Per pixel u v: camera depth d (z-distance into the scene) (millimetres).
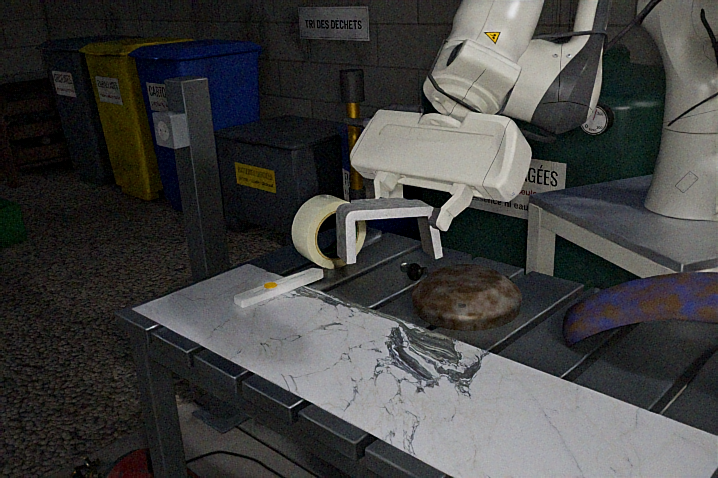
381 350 896
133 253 3481
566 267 2221
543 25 2829
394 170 754
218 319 1000
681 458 678
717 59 1094
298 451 1966
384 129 789
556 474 664
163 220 3945
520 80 816
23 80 5700
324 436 758
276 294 1062
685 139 1157
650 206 1230
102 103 4245
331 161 3381
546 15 2809
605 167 2050
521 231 2295
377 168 769
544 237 1350
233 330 966
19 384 2376
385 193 771
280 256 1220
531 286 1058
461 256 1182
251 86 3909
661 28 1149
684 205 1180
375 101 3558
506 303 948
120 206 4233
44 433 2108
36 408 2235
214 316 1009
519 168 690
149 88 3825
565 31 2774
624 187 1364
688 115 1144
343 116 3743
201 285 1114
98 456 1990
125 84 3994
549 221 1306
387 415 764
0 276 3281
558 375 826
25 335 2710
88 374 2414
